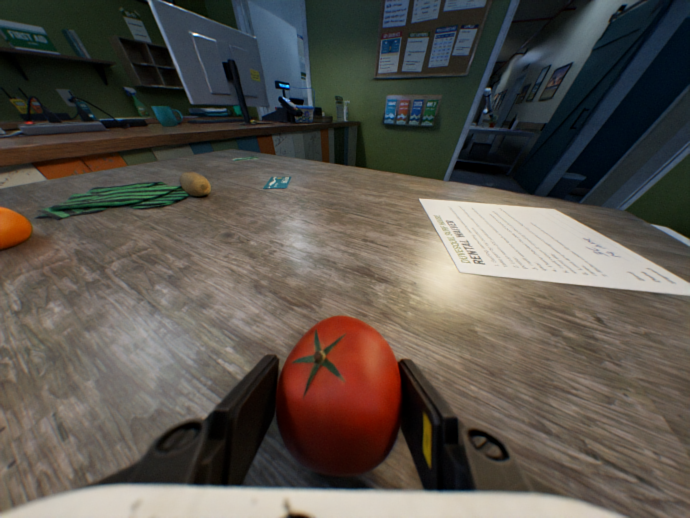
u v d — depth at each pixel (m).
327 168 0.533
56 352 0.118
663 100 1.948
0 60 1.200
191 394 0.104
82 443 0.086
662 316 0.153
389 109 1.838
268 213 0.291
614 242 0.247
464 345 0.131
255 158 0.616
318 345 0.084
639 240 0.256
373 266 0.197
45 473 0.078
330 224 0.268
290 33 2.610
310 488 0.079
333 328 0.089
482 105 9.645
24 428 0.089
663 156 1.282
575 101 2.368
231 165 0.536
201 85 0.863
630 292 0.175
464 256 0.213
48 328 0.131
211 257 0.202
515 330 0.141
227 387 0.107
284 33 2.522
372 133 2.074
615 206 1.519
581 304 0.162
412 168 2.096
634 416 0.099
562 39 3.329
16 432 0.087
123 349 0.122
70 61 1.414
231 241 0.227
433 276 0.187
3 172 0.411
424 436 0.058
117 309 0.146
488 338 0.136
